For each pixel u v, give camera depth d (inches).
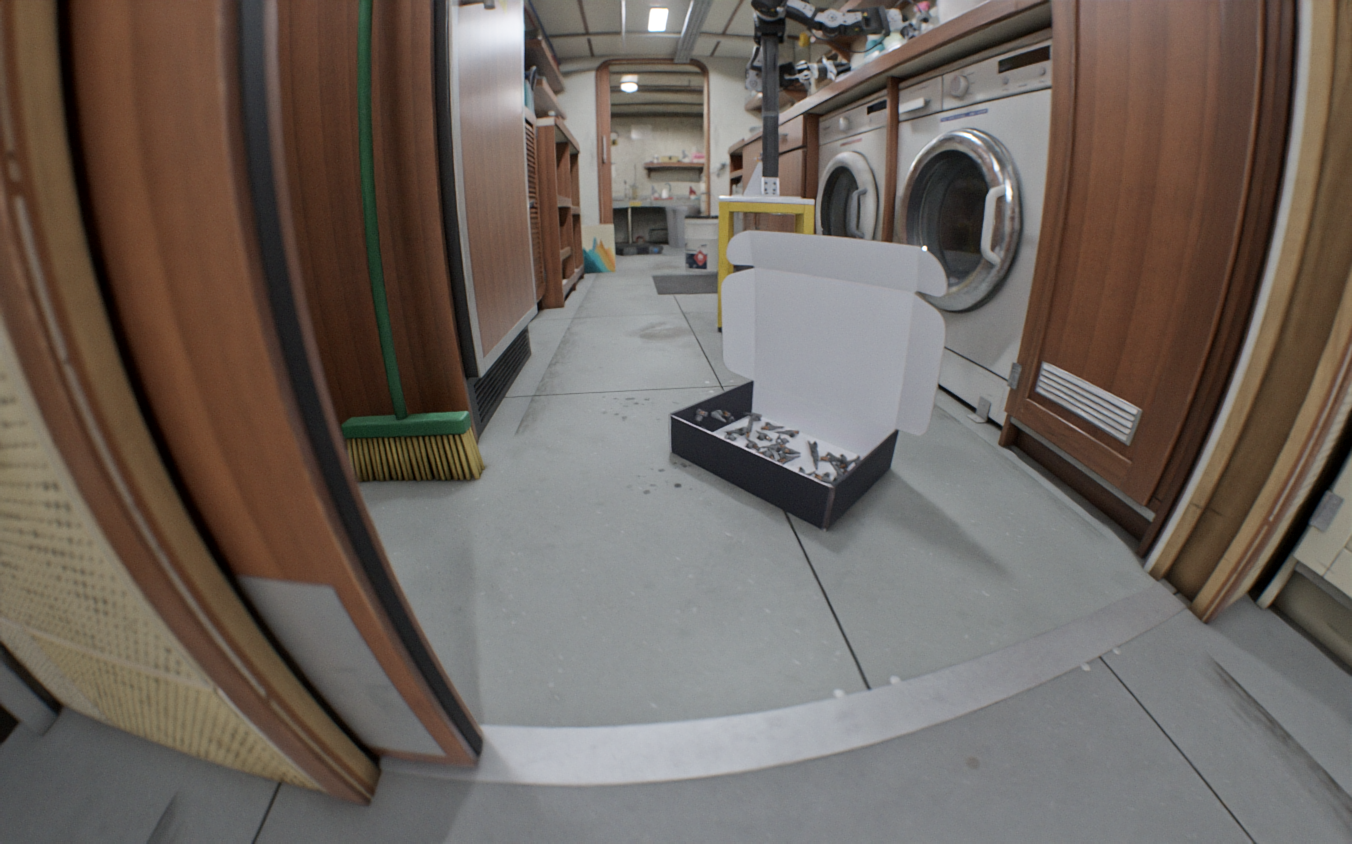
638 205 221.06
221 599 6.91
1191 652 12.18
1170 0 11.07
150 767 8.21
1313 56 5.99
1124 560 18.44
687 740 13.38
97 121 3.61
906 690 14.40
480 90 28.86
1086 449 22.43
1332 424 8.42
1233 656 11.11
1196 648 12.25
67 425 4.00
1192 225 13.97
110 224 4.37
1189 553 15.13
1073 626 15.41
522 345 50.04
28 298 3.14
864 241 25.20
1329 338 8.10
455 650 16.54
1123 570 17.80
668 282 105.77
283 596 7.96
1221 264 12.70
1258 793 6.12
